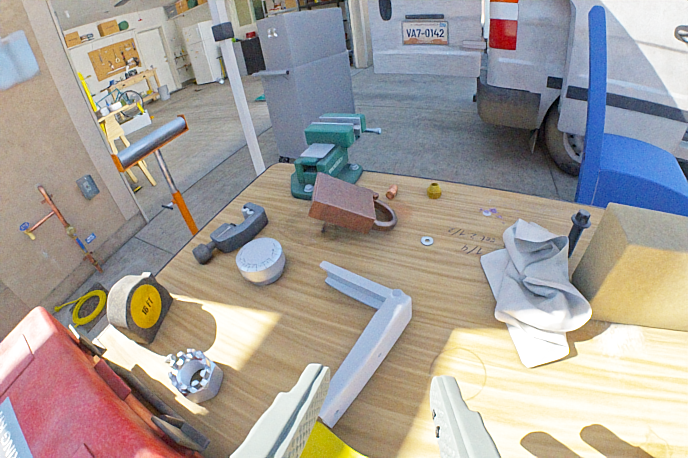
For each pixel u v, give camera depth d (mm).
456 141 2241
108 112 1825
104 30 4998
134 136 4156
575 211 380
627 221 198
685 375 163
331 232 423
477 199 437
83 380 160
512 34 1326
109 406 147
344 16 5324
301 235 426
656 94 969
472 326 275
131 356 287
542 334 236
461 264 342
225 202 1962
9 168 997
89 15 4180
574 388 198
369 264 365
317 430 194
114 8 4548
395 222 398
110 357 286
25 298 1133
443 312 295
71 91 1221
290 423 87
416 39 1734
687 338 188
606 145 1013
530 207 404
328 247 399
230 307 337
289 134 2025
